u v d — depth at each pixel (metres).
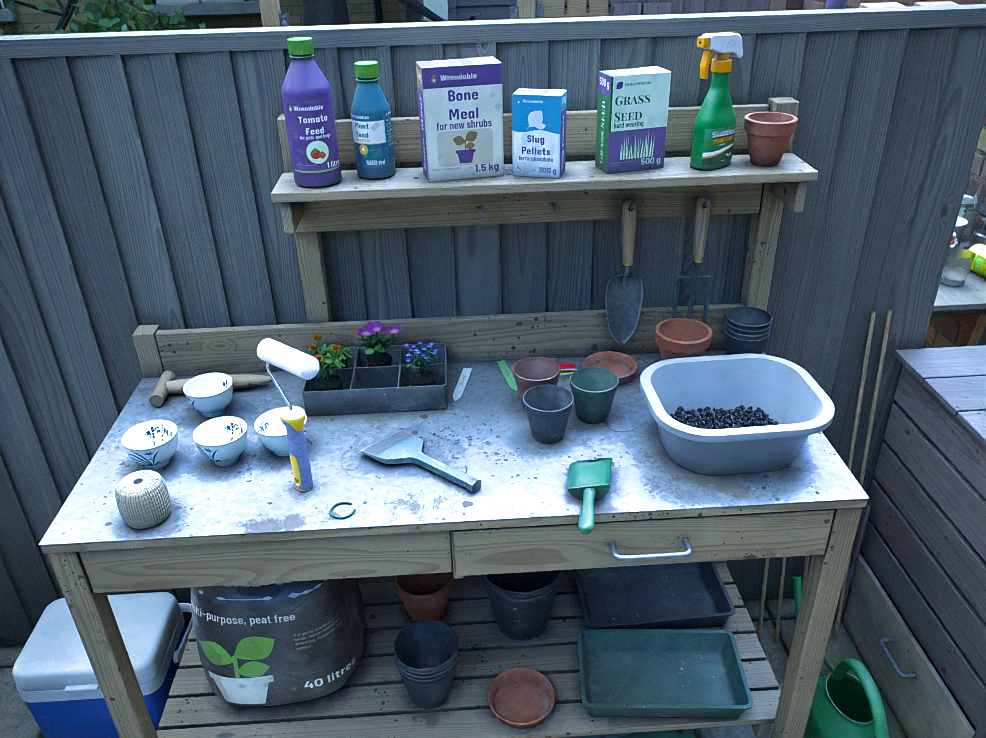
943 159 1.627
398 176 1.451
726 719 1.651
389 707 1.694
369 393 1.525
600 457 1.410
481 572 1.336
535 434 1.443
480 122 1.385
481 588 1.980
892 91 1.549
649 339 1.711
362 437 1.480
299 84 1.319
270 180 1.569
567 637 1.843
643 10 3.693
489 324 1.672
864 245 1.713
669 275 1.715
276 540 1.288
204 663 1.636
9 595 2.047
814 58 1.516
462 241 1.656
